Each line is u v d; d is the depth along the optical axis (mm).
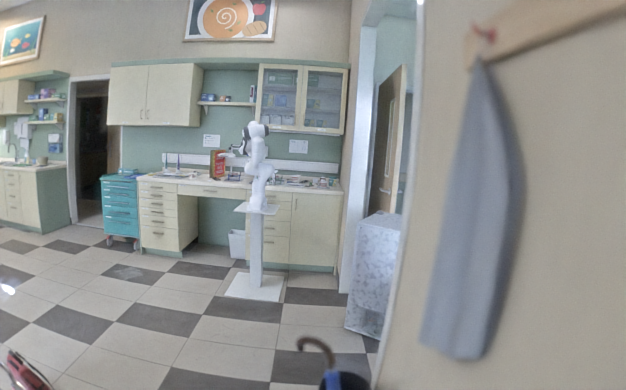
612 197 236
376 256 1872
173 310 2047
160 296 2209
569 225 302
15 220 2886
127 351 1491
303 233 2916
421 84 890
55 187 3166
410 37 3181
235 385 1407
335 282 2829
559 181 327
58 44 3096
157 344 1626
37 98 3052
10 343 1172
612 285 220
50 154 3338
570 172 307
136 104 2943
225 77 3236
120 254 2867
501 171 403
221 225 3493
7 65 3098
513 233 402
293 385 1460
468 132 479
